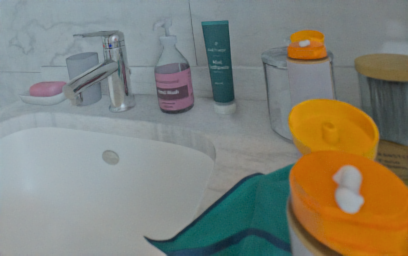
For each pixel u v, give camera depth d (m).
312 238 0.078
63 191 0.523
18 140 0.547
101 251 0.406
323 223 0.075
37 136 0.556
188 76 0.470
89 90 0.555
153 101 0.534
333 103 0.128
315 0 0.438
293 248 0.087
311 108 0.132
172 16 0.550
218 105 0.441
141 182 0.458
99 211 0.475
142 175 0.459
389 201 0.075
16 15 0.758
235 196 0.254
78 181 0.516
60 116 0.536
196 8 0.526
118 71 0.505
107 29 0.624
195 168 0.410
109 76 0.491
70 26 0.673
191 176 0.414
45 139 0.553
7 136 0.538
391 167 0.213
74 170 0.524
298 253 0.083
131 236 0.423
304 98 0.248
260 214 0.217
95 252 0.406
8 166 0.528
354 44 0.420
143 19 0.580
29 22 0.738
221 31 0.443
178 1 0.542
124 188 0.471
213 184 0.288
